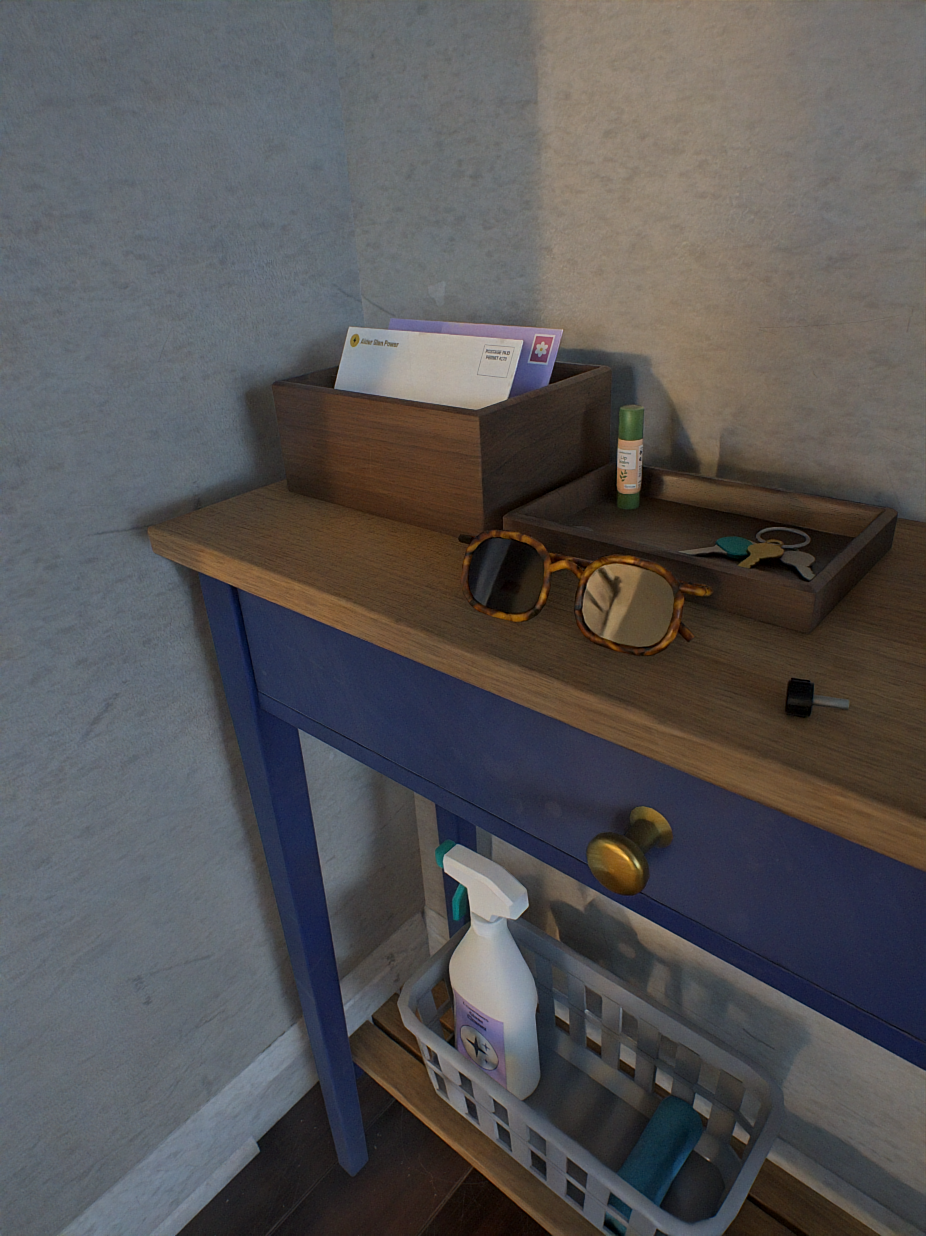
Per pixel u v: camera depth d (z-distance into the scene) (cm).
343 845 98.8
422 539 54.1
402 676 49.6
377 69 67.8
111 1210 84.7
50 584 63.5
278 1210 92.2
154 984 82.2
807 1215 72.8
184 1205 91.7
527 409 52.1
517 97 60.7
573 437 57.0
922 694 35.2
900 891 32.8
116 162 59.0
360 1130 93.1
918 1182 75.5
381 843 104.4
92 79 56.4
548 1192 75.7
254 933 91.2
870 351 51.7
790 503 50.8
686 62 52.3
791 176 50.8
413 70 65.6
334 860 98.3
